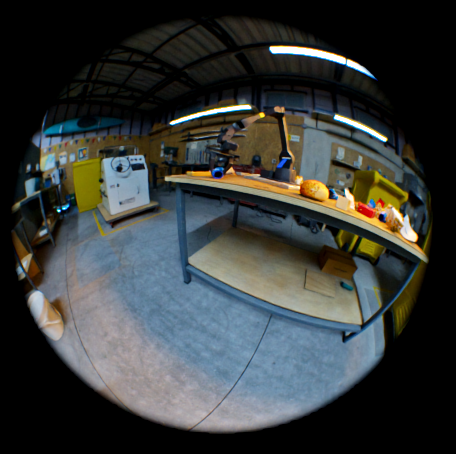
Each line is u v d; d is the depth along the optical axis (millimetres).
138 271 954
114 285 742
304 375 244
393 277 590
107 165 1340
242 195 467
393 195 585
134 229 1606
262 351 468
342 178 1835
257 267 884
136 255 1138
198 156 3355
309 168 2216
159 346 445
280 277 789
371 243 965
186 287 903
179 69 1490
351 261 692
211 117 2898
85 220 1641
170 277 970
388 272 735
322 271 805
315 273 786
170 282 922
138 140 4055
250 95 2205
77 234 1195
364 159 1335
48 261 509
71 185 2231
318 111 1418
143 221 1866
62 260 672
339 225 308
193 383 273
